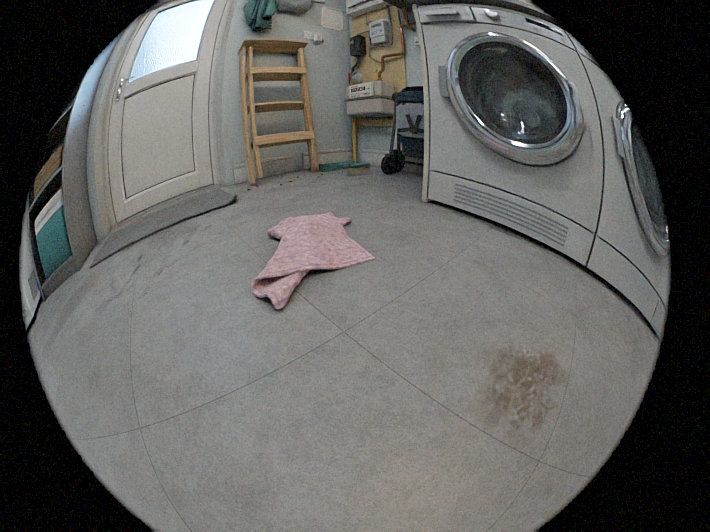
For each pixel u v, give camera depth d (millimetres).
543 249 484
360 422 185
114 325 255
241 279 392
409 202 768
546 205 437
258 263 438
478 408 179
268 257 457
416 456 147
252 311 322
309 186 1002
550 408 142
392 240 510
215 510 75
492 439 142
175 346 249
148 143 872
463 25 296
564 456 69
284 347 267
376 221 609
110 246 588
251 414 186
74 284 351
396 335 282
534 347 229
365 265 424
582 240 362
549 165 382
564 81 161
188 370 220
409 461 144
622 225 206
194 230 624
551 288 335
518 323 274
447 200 706
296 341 276
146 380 188
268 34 815
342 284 376
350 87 1233
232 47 745
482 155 542
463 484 107
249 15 592
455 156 615
